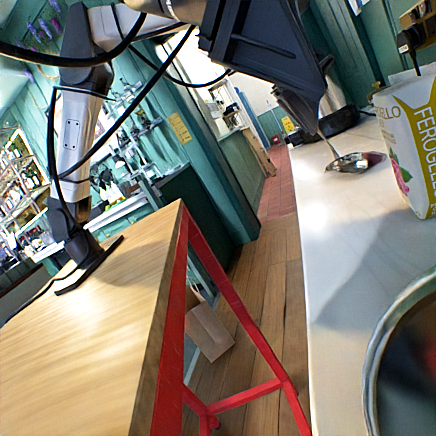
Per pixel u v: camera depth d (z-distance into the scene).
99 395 0.123
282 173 3.928
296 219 2.259
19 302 0.666
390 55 0.591
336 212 0.246
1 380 0.195
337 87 0.531
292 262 1.699
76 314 0.261
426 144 0.137
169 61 0.251
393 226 0.175
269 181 3.902
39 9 1.994
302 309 1.254
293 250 1.829
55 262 2.446
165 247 0.328
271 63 0.165
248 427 0.808
